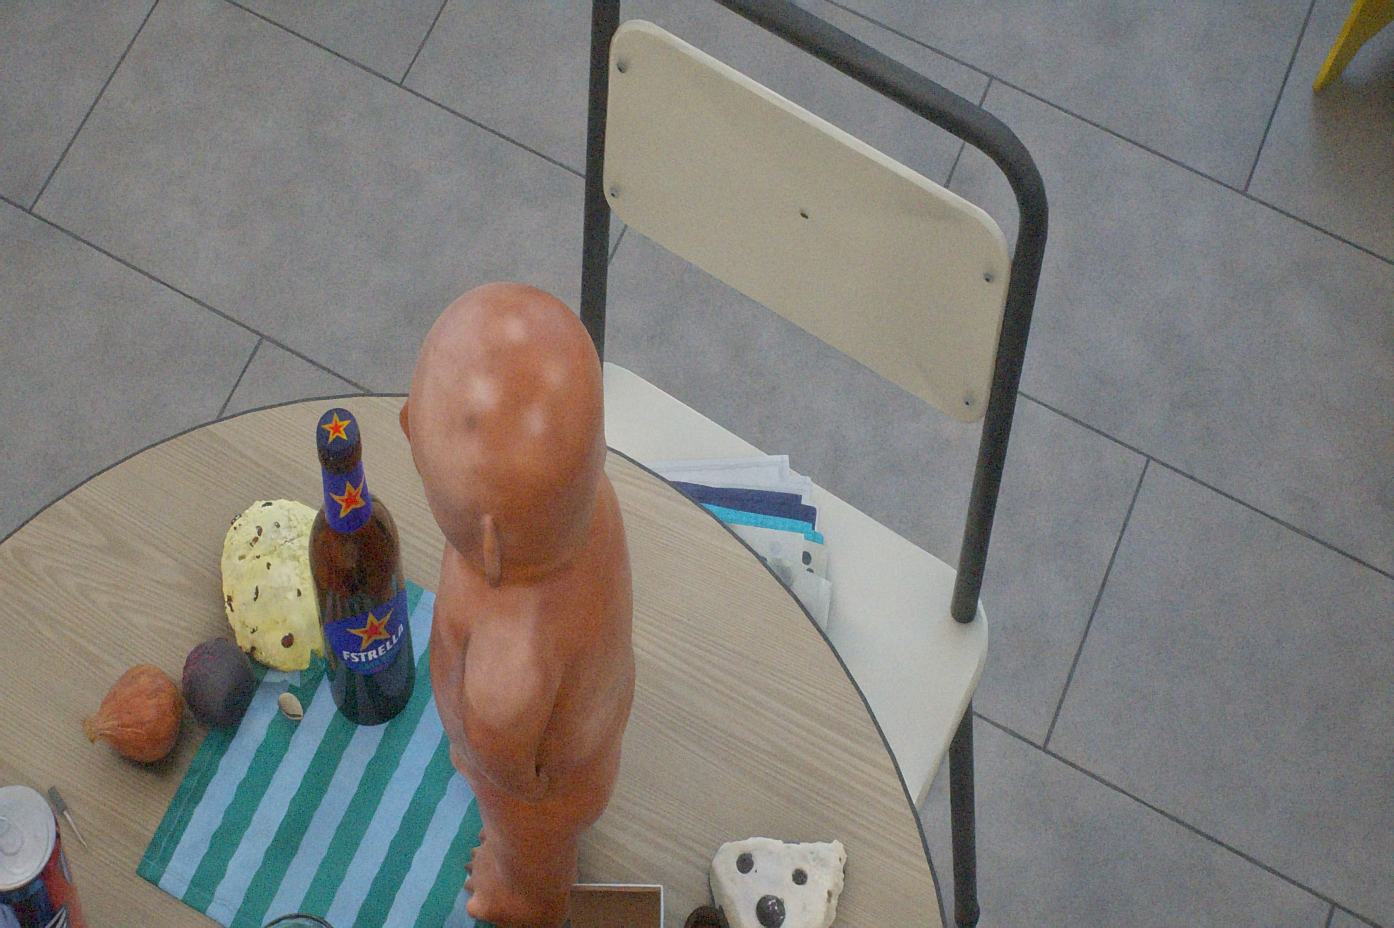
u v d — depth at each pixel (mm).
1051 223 3010
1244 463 2868
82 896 1804
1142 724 2729
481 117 3079
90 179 3042
